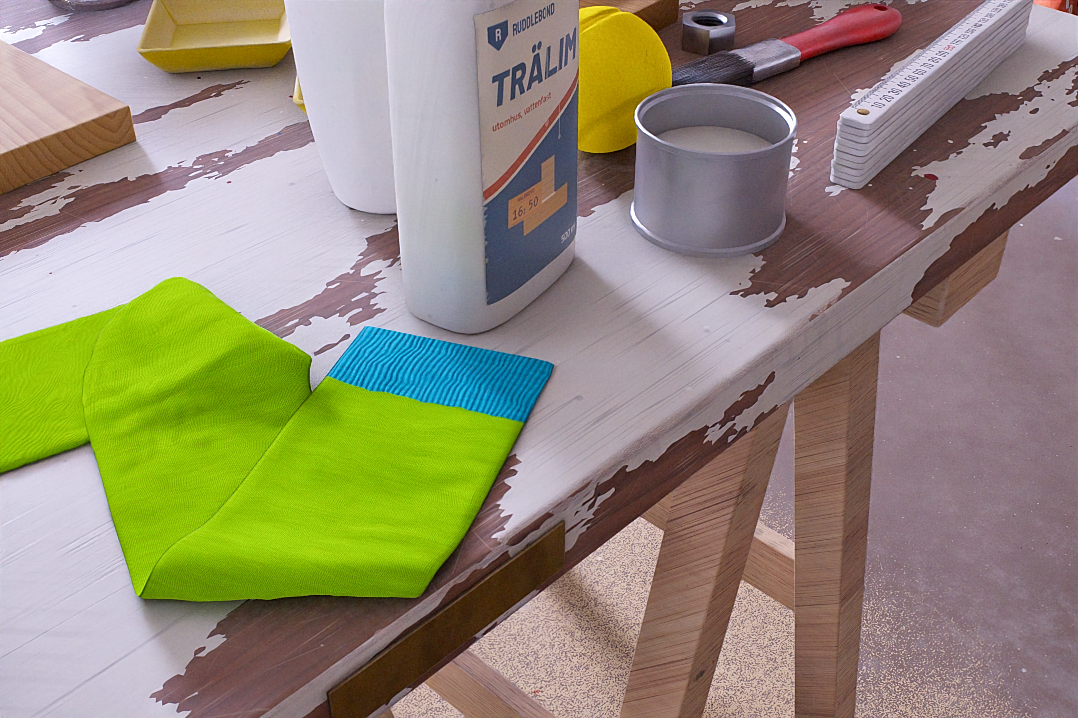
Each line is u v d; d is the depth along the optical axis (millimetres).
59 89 622
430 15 406
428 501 401
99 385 448
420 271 472
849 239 539
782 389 495
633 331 483
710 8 764
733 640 1305
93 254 530
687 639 778
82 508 402
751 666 1277
